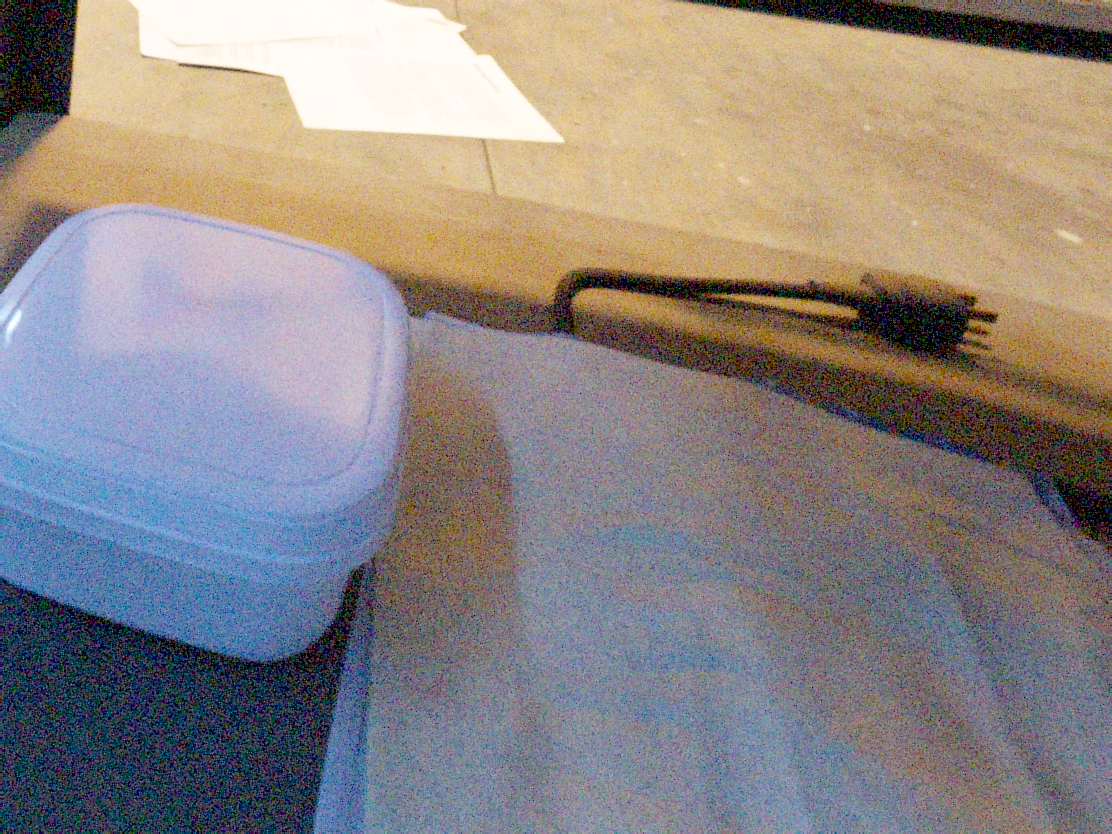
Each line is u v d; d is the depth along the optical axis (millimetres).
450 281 519
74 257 380
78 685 302
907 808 306
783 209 981
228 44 1202
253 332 348
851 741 316
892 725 328
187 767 286
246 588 297
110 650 312
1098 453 476
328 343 349
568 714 311
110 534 291
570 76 1247
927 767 320
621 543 363
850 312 542
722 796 300
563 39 1378
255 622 302
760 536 376
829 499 397
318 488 290
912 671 348
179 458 294
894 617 361
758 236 924
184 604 305
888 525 392
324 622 315
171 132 972
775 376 481
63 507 292
